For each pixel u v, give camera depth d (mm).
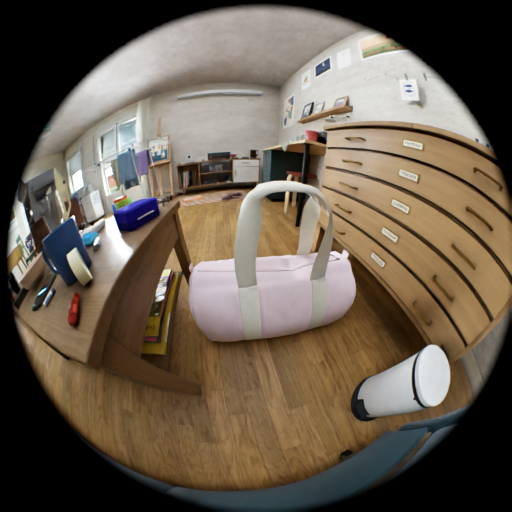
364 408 211
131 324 149
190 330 483
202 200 1968
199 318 343
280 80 1340
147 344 272
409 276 306
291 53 518
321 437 181
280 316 389
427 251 236
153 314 334
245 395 316
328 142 539
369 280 732
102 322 82
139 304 185
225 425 226
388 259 390
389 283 389
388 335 440
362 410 207
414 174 218
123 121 1092
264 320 380
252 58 683
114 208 273
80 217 988
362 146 368
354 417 212
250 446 172
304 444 170
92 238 185
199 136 2059
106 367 66
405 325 457
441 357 105
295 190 266
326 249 365
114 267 141
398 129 197
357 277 753
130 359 113
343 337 472
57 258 62
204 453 126
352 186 495
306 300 397
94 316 77
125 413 137
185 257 502
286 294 390
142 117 1291
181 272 528
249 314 371
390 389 166
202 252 899
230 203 1802
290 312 391
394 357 351
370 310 563
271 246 980
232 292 369
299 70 911
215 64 729
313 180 1712
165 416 200
